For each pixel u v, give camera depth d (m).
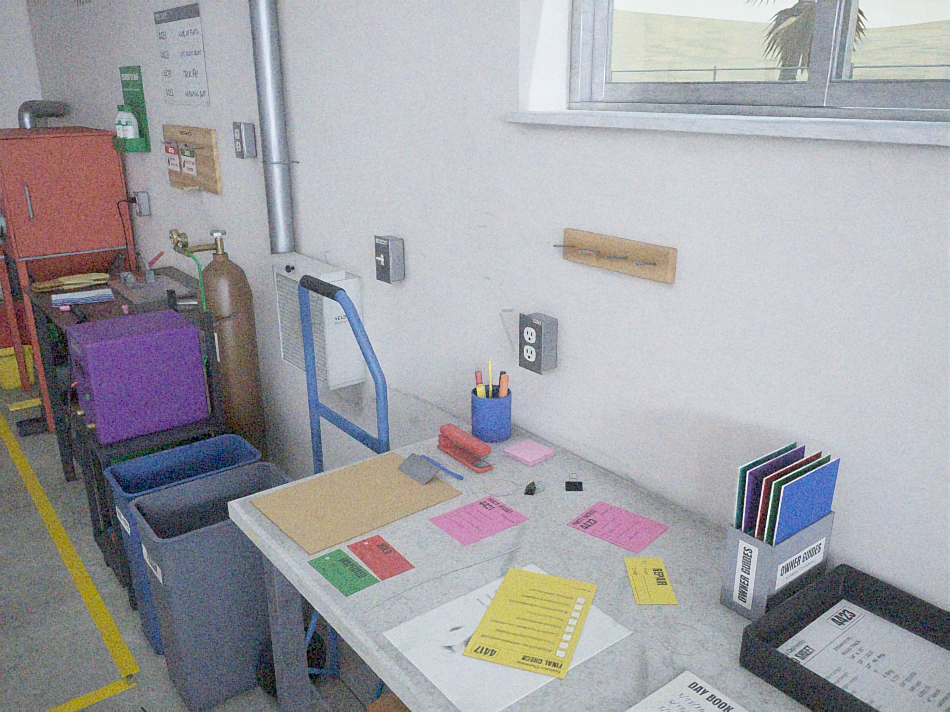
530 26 1.553
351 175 2.168
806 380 1.204
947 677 1.020
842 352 1.150
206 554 2.056
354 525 1.382
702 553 1.300
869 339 1.114
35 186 3.635
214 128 2.884
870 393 1.129
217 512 2.323
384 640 1.102
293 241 2.499
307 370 1.977
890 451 1.123
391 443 2.297
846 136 1.052
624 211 1.422
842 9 1.193
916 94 1.130
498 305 1.768
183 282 3.260
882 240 1.072
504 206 1.683
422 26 1.782
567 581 1.227
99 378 2.406
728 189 1.244
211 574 2.082
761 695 0.999
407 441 2.220
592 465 1.599
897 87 1.148
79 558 2.898
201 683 2.160
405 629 1.123
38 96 5.072
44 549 2.960
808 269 1.165
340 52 2.083
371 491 1.496
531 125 1.567
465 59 1.687
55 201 3.700
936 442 1.069
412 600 1.186
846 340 1.141
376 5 1.909
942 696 0.988
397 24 1.856
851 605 1.160
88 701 2.227
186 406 2.595
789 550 1.110
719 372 1.329
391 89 1.930
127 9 3.392
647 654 1.072
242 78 2.603
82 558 2.902
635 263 1.334
